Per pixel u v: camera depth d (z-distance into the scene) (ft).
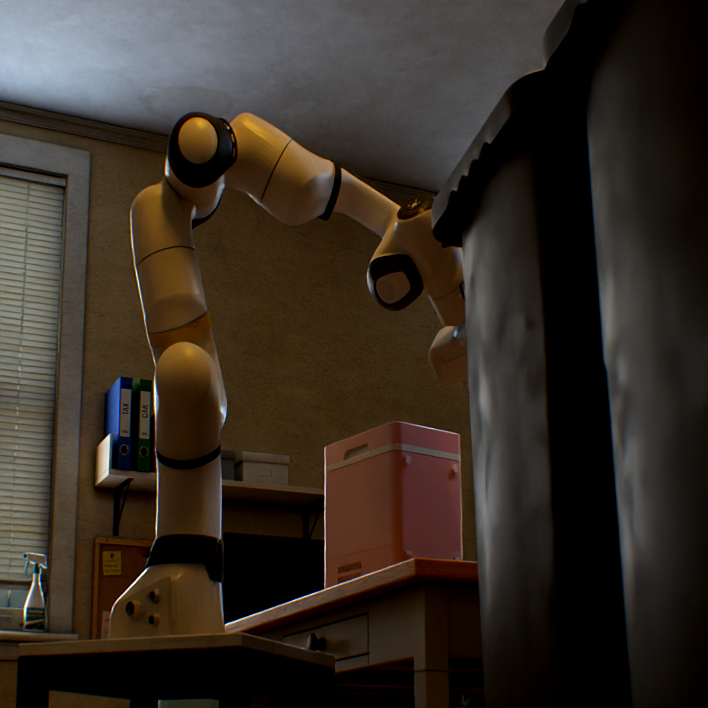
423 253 7.176
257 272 18.818
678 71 2.442
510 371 3.306
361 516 7.921
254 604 17.104
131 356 17.738
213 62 16.570
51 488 17.048
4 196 17.454
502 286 3.374
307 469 18.576
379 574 6.966
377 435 7.882
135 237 7.166
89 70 16.733
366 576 7.119
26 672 6.365
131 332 17.803
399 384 19.503
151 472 16.699
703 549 2.308
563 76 3.027
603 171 2.783
